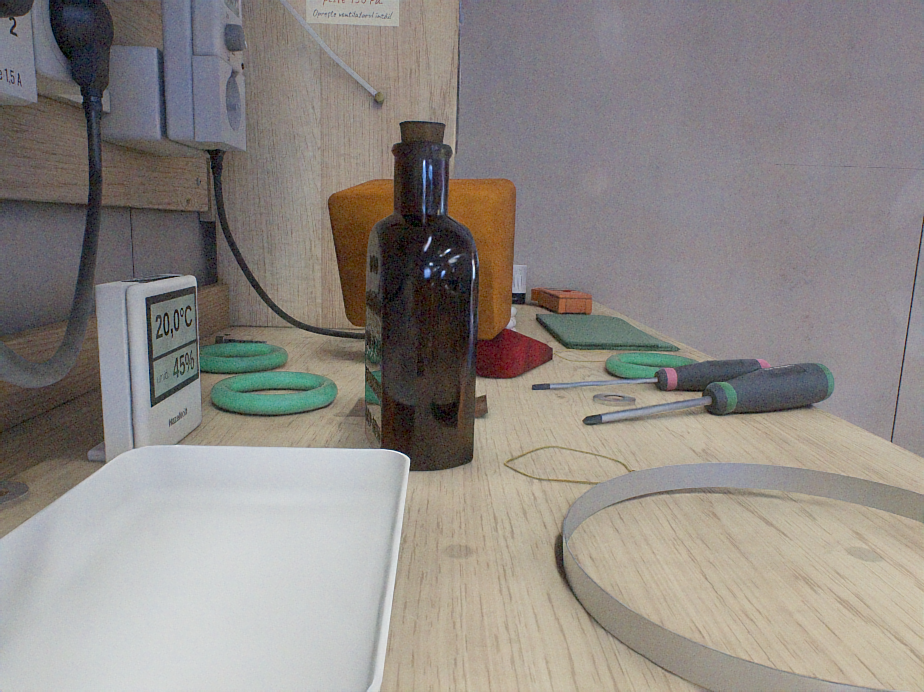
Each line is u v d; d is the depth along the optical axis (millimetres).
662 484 323
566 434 419
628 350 725
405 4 749
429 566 251
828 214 1252
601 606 215
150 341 335
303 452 299
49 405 434
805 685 172
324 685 180
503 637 208
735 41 1194
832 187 1244
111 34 387
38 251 467
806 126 1223
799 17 1190
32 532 221
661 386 539
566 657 200
